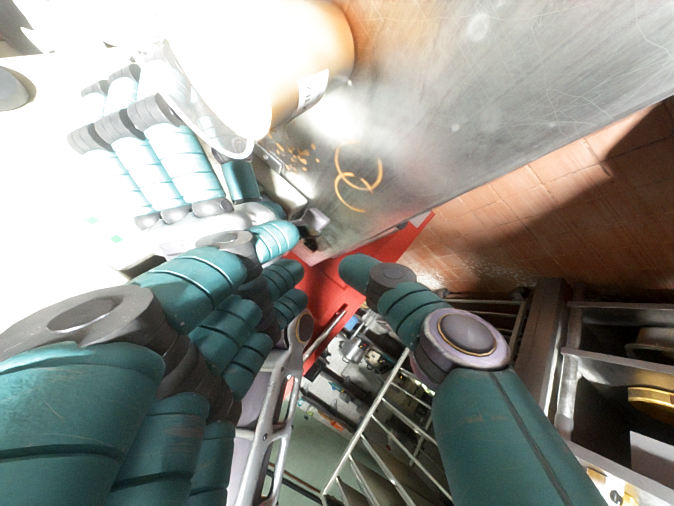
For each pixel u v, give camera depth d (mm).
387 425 3166
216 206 167
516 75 115
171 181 169
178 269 72
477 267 1419
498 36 108
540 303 1067
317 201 341
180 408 65
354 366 3173
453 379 72
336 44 131
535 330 979
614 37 90
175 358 64
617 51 93
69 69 253
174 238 171
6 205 204
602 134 651
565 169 765
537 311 1044
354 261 145
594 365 814
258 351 121
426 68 134
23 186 212
